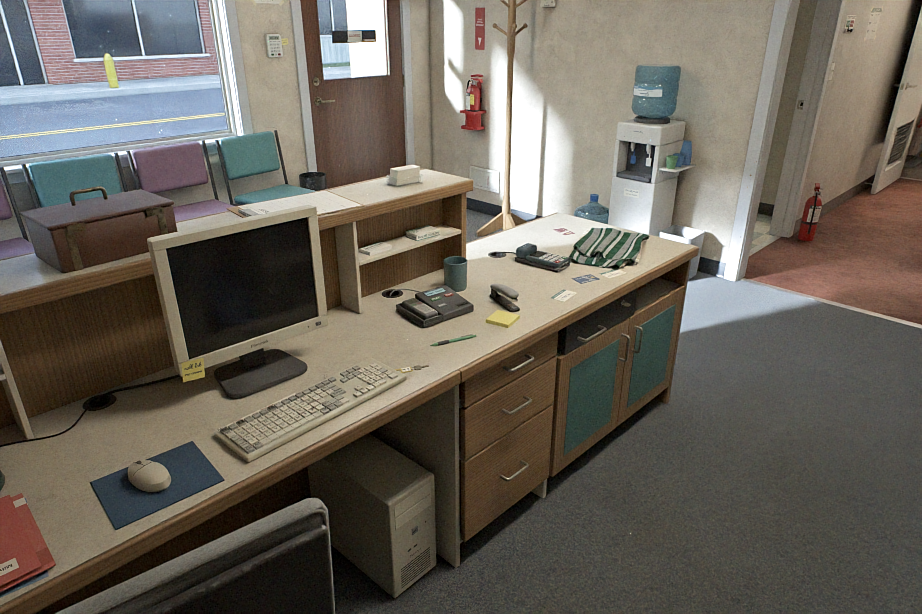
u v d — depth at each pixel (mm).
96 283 1366
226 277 1458
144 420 1443
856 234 4996
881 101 5770
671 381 2788
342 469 1863
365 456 1918
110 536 1123
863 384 2978
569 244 2542
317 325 1663
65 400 1497
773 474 2397
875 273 4248
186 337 1437
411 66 5318
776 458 2483
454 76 5303
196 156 4108
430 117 5632
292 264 1565
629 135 3976
